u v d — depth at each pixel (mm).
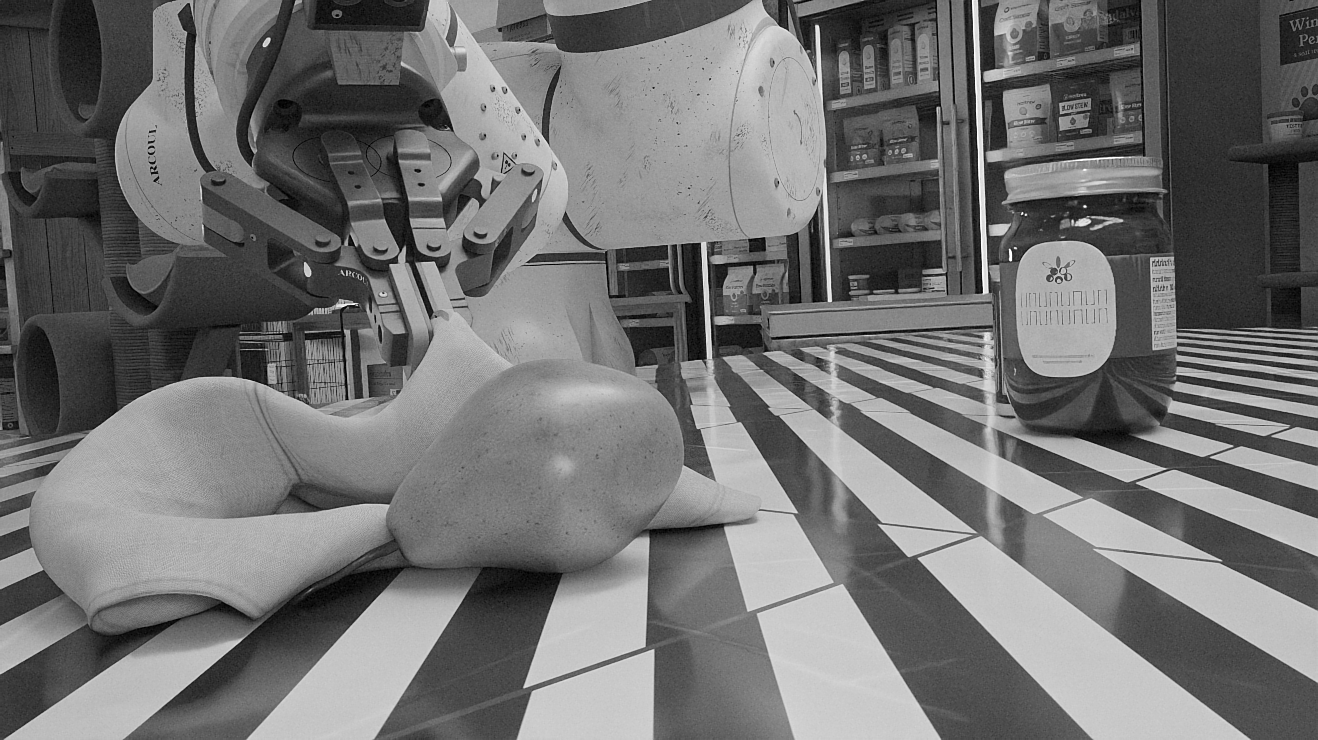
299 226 412
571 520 326
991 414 688
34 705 256
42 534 324
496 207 444
